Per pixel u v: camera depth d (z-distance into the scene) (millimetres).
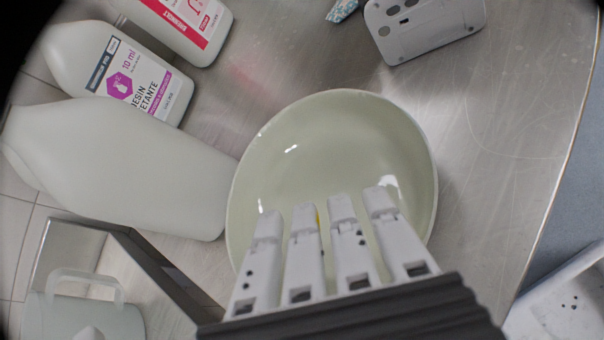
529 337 583
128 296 430
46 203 423
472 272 203
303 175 287
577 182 900
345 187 262
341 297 78
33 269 421
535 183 195
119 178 220
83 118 193
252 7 408
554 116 197
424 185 217
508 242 196
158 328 380
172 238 372
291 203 287
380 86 272
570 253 871
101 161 206
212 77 411
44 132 177
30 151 174
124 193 227
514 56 219
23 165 280
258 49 375
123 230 545
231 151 353
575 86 193
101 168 207
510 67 219
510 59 220
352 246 118
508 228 198
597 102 907
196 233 300
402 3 208
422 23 226
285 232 282
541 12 214
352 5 299
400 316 69
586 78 190
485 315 62
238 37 405
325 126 278
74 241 461
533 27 215
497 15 232
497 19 231
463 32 237
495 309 191
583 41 194
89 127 196
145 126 230
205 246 338
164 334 371
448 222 218
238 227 280
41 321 446
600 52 920
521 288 920
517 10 224
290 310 78
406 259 103
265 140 283
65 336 489
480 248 204
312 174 282
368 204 150
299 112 270
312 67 320
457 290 71
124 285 442
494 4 235
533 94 207
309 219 148
